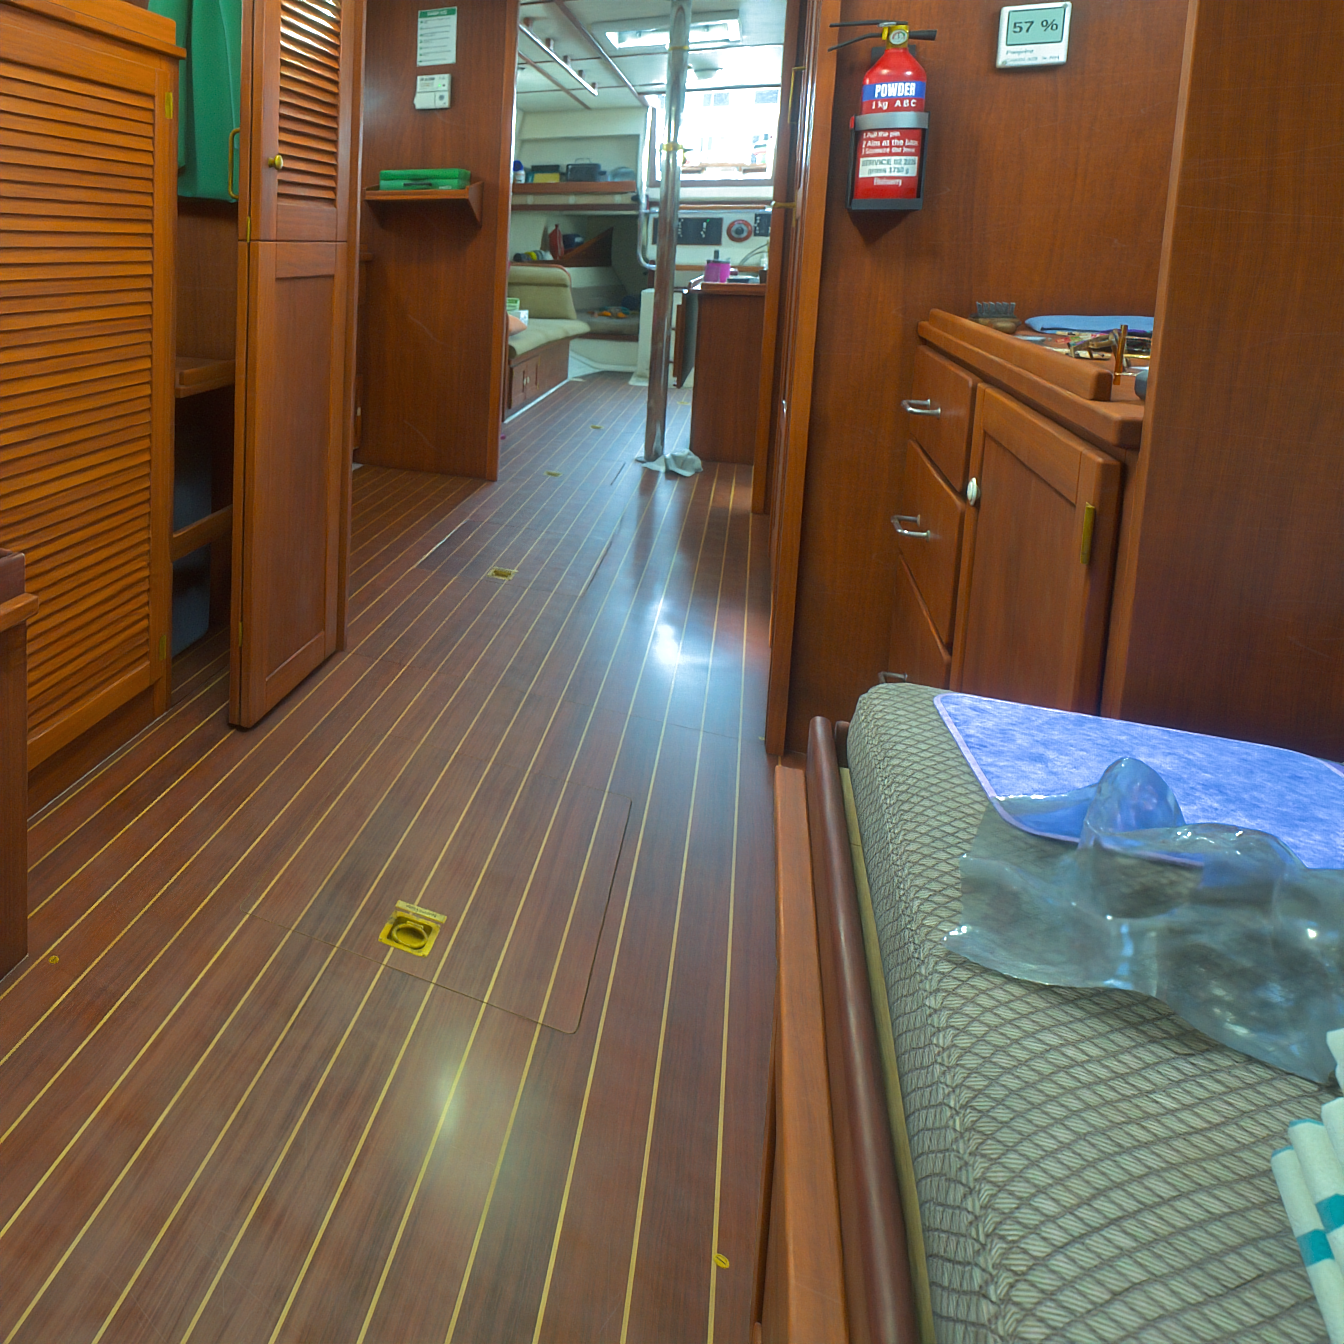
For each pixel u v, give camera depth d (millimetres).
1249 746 664
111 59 1665
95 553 1724
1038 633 921
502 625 2473
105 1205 976
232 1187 996
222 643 2339
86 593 1703
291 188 1935
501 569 2897
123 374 1768
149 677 1898
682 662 2265
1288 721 707
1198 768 632
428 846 1563
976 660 1150
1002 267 1664
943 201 1696
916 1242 434
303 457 2061
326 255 2088
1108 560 781
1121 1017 434
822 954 620
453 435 4050
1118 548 777
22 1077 1124
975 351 1256
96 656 1741
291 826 1613
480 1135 1058
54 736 1642
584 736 1919
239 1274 912
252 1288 900
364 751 1853
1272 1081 400
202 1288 900
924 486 1517
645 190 7453
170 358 1927
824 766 763
